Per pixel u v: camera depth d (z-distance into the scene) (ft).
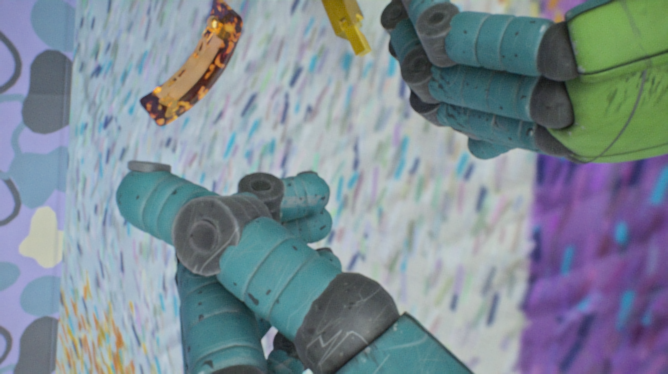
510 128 0.558
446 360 0.309
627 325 0.796
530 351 0.882
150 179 0.378
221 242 0.346
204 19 1.239
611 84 0.432
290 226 0.554
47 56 1.495
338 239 1.081
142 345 1.497
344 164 1.056
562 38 0.415
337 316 0.311
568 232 0.831
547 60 0.424
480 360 0.933
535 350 0.877
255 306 0.341
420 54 0.571
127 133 1.446
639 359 0.791
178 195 0.368
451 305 0.954
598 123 0.460
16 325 1.627
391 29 0.612
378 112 1.002
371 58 1.000
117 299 1.546
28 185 1.545
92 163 1.553
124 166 1.467
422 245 0.976
